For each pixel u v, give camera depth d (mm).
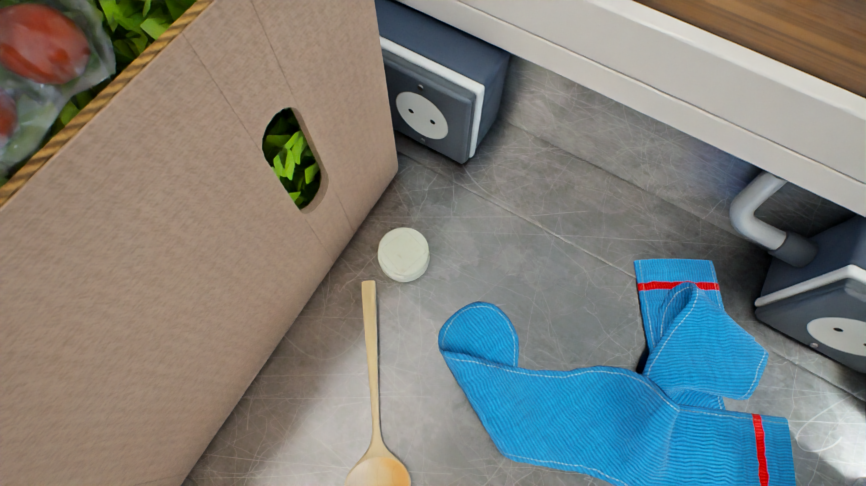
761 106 251
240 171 201
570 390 324
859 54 240
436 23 338
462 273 360
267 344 319
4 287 130
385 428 317
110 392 194
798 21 248
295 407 322
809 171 269
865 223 281
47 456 178
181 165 169
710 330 327
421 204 382
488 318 343
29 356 149
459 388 328
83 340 166
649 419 294
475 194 386
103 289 163
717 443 310
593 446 311
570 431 314
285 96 204
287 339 340
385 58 328
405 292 354
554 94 352
